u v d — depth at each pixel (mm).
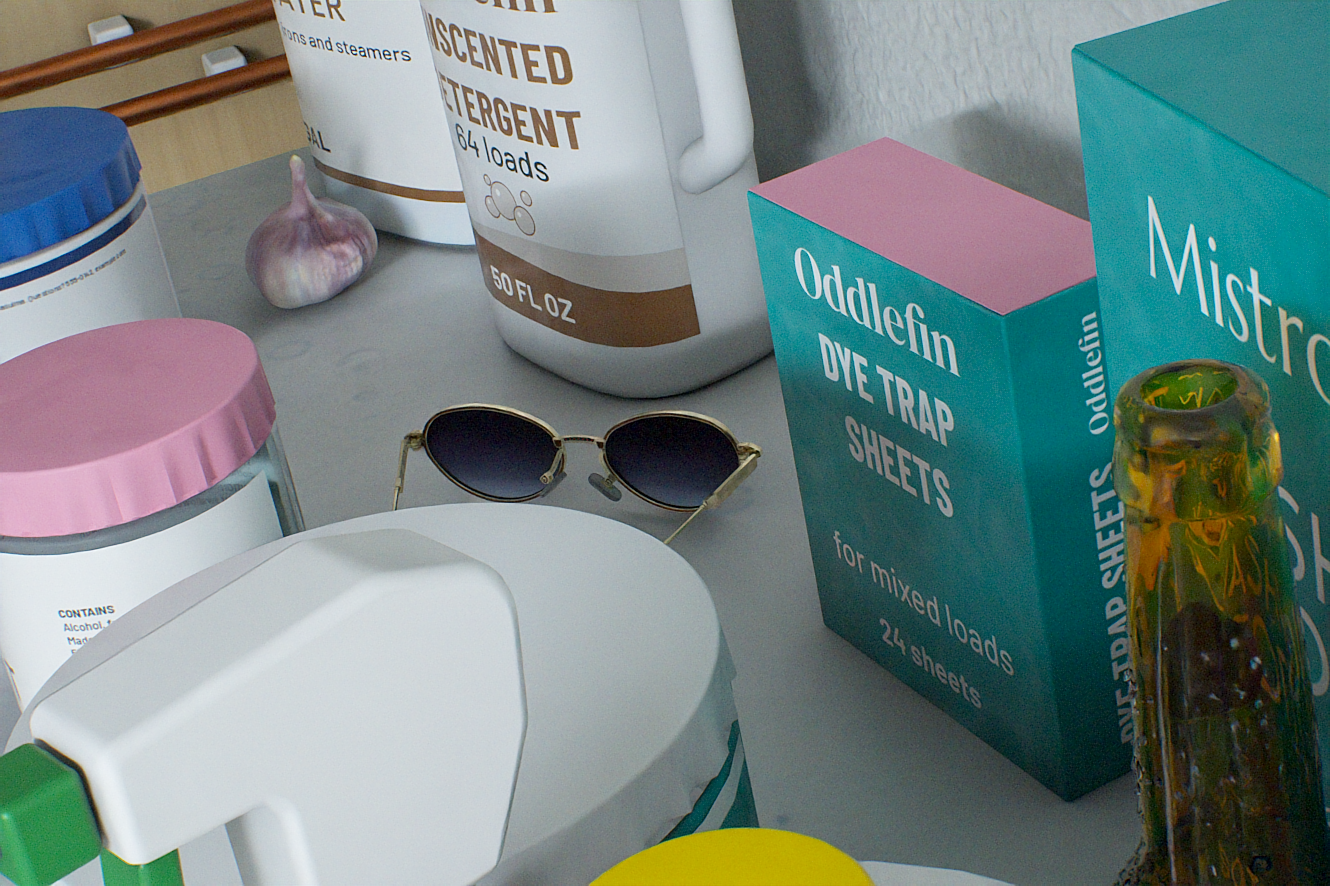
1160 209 535
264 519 662
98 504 632
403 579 386
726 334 988
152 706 366
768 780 758
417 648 390
